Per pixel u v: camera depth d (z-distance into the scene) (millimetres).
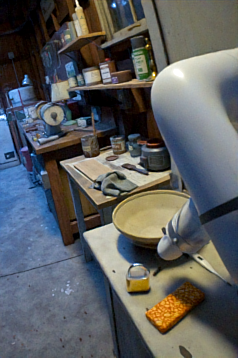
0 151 4596
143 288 446
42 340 1161
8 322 1336
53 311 1349
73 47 1921
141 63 1026
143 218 669
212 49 442
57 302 1414
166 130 218
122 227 630
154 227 640
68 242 1983
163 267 495
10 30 4891
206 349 316
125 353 696
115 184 1002
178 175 682
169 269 482
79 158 1592
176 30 533
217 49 429
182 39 523
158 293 432
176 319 359
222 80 189
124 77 1237
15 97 4642
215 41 428
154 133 1486
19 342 1178
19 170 4360
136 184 1014
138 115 1635
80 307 1326
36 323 1286
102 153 1566
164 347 332
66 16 2372
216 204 163
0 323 1339
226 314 351
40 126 2692
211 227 172
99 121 2064
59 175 1932
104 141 1878
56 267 1756
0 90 5171
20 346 1151
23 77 5168
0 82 5141
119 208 674
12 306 1465
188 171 193
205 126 173
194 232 348
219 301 373
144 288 446
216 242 170
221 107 176
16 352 1120
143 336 360
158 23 586
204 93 182
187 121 188
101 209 1011
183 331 345
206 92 182
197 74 194
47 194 2386
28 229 2405
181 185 675
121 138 1434
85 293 1426
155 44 628
